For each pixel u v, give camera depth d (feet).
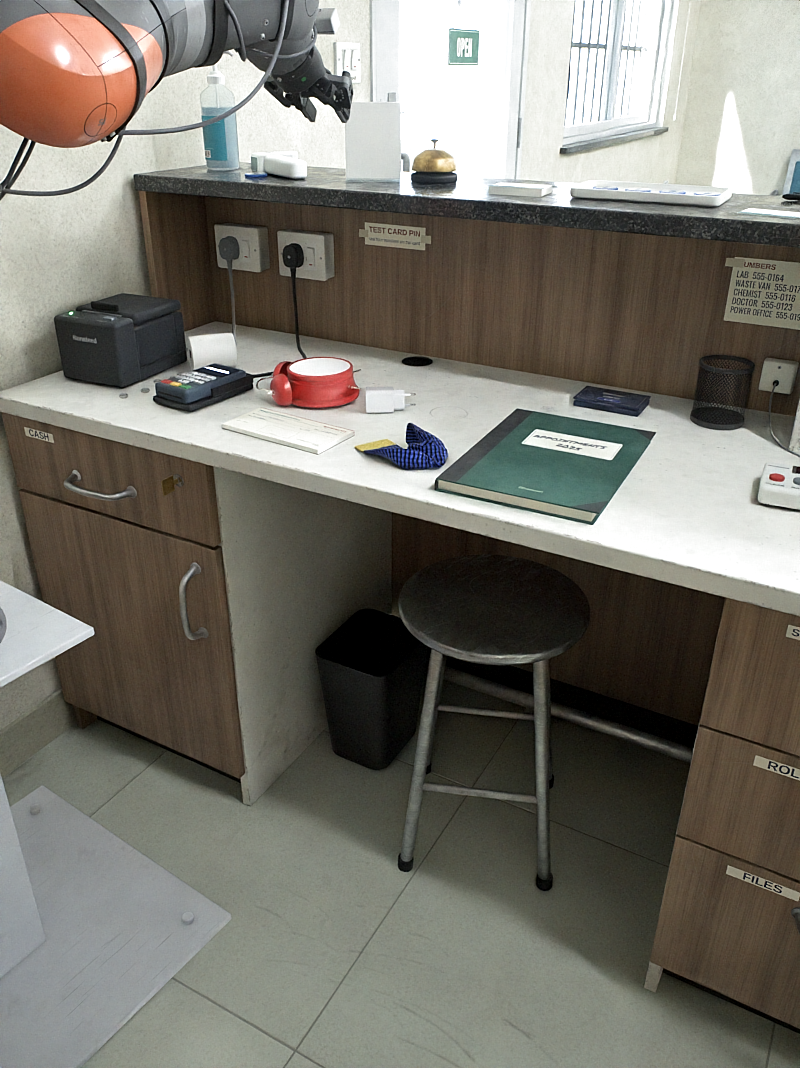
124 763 5.892
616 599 5.712
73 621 3.870
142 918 4.769
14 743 5.783
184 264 6.001
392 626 6.006
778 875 3.701
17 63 2.516
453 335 5.515
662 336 4.879
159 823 5.426
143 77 2.805
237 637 4.986
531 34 10.254
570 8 11.076
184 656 5.137
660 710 5.894
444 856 5.207
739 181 17.180
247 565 4.907
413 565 6.443
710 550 3.392
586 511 3.560
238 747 5.276
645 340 4.935
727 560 3.323
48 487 5.120
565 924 4.796
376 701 5.481
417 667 5.776
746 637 3.328
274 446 4.306
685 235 4.055
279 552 5.163
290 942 4.692
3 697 5.654
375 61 7.586
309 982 4.488
